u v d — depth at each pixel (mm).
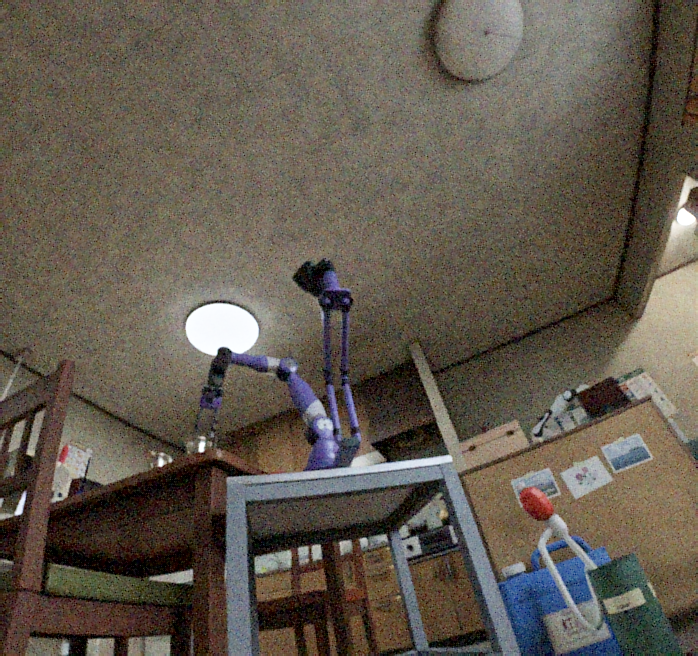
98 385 3025
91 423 3111
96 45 1339
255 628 770
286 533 936
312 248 2418
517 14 1480
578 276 3118
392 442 3558
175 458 3979
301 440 3572
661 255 2592
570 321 3516
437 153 2067
